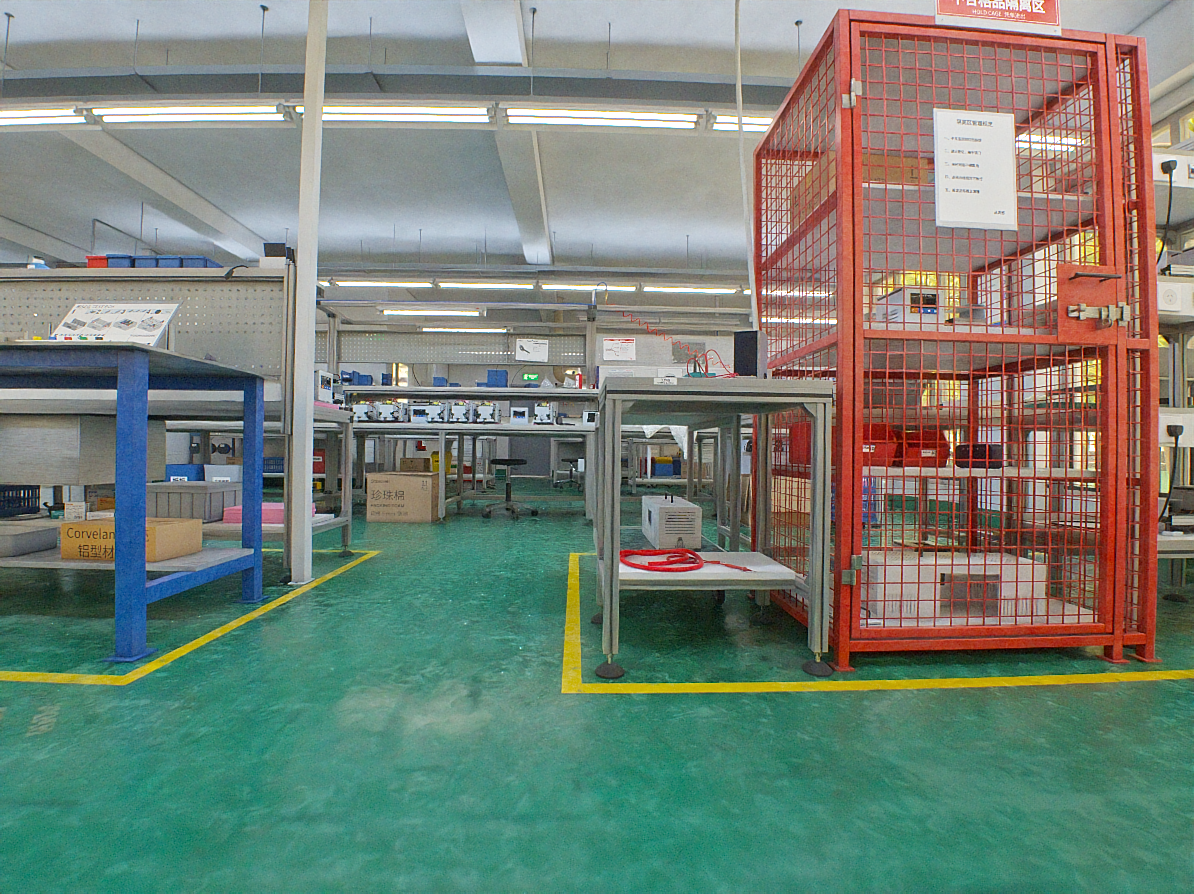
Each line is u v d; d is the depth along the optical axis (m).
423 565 2.570
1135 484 1.440
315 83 2.192
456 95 2.962
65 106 2.825
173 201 4.907
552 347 4.714
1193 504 1.629
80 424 2.242
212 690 1.199
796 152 2.084
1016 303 1.972
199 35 3.149
